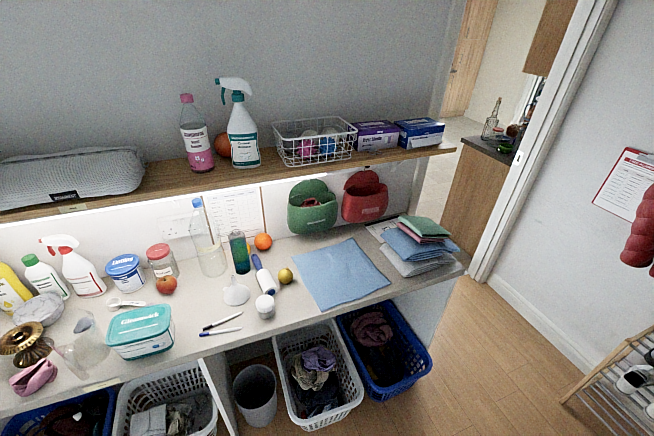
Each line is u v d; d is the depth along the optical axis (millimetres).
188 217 1085
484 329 1970
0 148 801
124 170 746
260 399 1560
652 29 1204
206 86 904
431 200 3323
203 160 872
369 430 1478
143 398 1459
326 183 1268
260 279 1078
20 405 753
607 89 1390
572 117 1554
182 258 1213
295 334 1801
